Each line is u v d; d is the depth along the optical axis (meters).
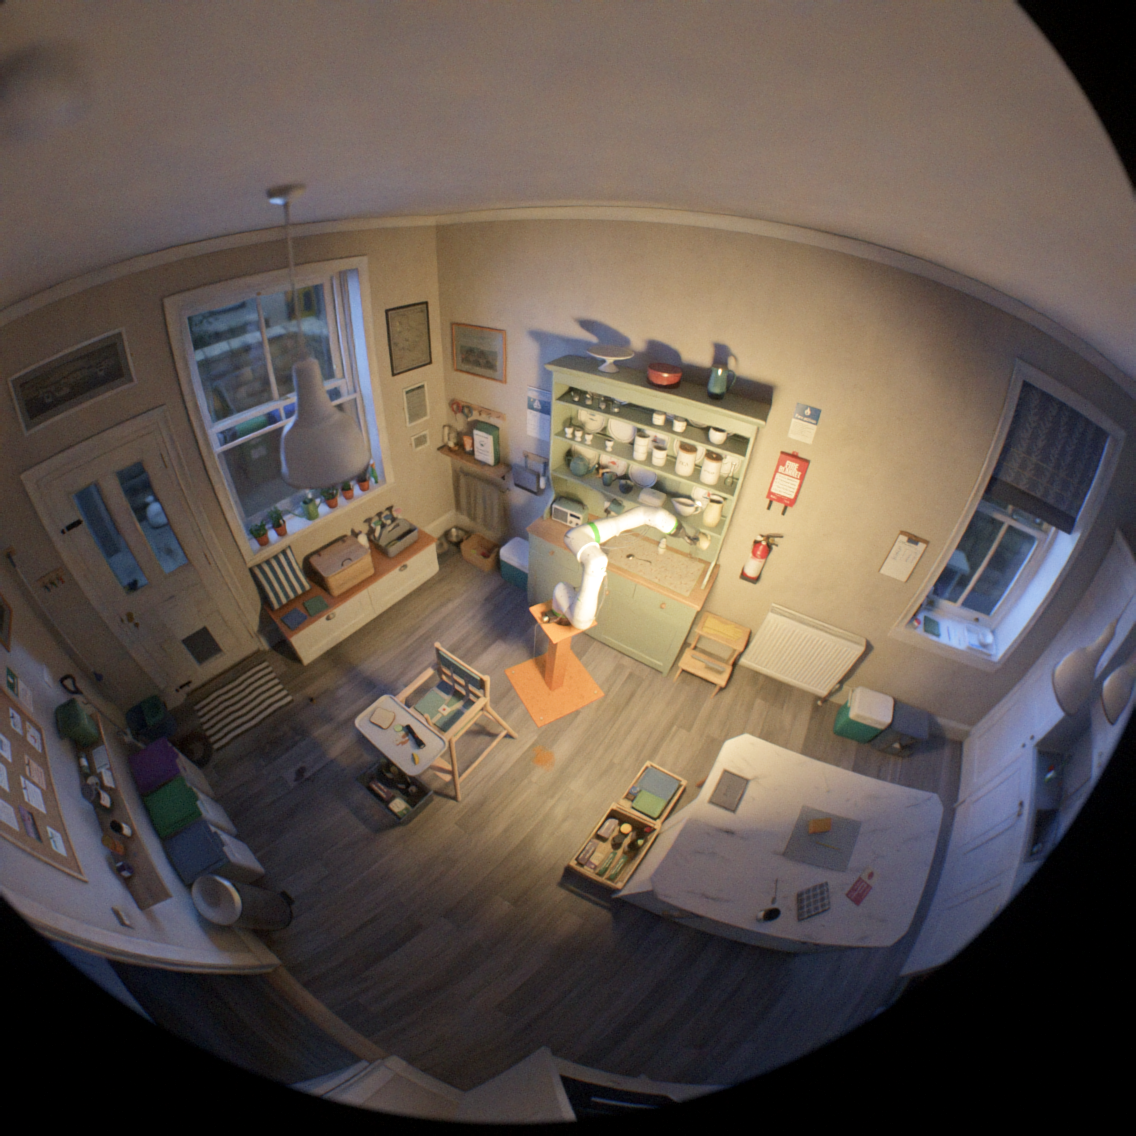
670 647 2.540
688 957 0.836
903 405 1.494
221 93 0.261
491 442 3.414
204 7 0.110
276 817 1.637
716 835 1.052
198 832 1.106
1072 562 0.672
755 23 0.165
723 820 1.107
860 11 0.087
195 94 0.237
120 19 0.068
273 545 2.723
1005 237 0.315
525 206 2.363
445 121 0.545
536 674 2.800
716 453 2.217
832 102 0.251
